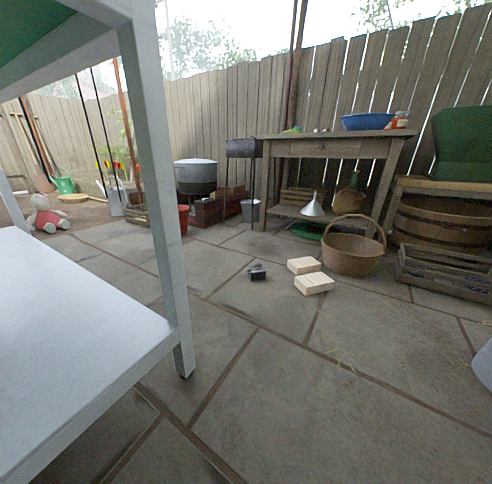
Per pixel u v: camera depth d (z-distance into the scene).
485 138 1.054
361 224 1.387
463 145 1.113
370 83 1.546
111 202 2.131
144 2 0.290
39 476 0.439
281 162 2.068
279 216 2.193
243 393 0.594
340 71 1.615
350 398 0.584
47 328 0.515
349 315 0.884
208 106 2.334
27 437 0.319
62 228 1.845
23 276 0.727
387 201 1.643
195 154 2.670
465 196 1.110
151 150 0.353
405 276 1.076
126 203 2.117
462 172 1.177
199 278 1.130
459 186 1.124
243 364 0.675
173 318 0.523
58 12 0.339
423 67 1.379
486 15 1.185
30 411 0.351
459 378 0.639
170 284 0.473
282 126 1.945
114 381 0.400
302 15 1.550
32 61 0.465
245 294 1.008
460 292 0.976
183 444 0.489
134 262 1.286
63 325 0.525
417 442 0.497
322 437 0.504
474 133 1.061
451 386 0.617
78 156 3.719
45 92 8.448
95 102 3.426
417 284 1.060
